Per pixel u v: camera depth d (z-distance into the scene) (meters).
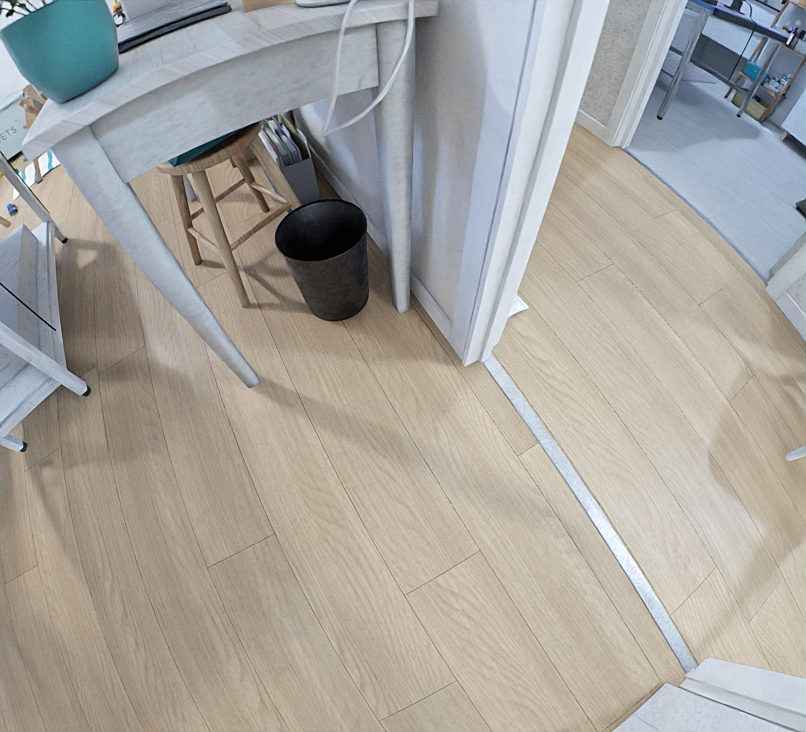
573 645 0.697
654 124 1.649
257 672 0.660
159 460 0.848
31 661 0.581
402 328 1.013
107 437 0.866
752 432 0.902
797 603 0.686
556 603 0.737
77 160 0.304
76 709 0.552
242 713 0.616
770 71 1.790
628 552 0.777
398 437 0.891
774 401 0.945
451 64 0.433
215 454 0.861
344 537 0.794
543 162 0.445
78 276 1.119
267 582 0.746
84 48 0.226
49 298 0.909
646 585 0.743
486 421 0.910
